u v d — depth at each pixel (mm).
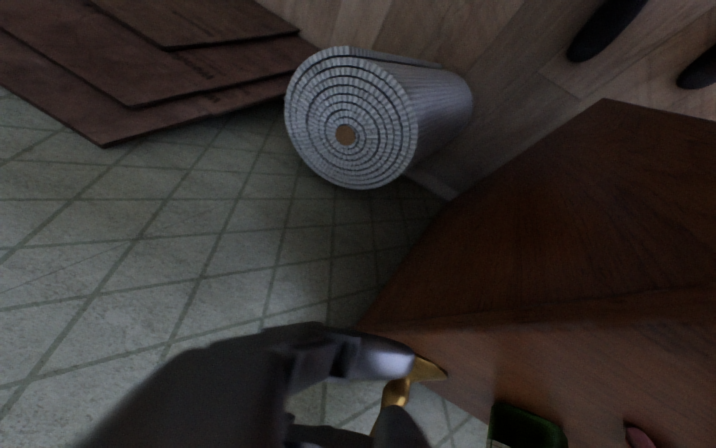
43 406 229
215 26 607
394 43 645
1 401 221
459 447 353
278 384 58
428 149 461
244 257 406
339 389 338
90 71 449
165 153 477
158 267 344
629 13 434
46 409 228
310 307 397
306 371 85
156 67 504
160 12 568
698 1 405
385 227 609
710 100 475
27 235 306
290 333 97
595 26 454
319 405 317
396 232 614
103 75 454
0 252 286
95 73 450
